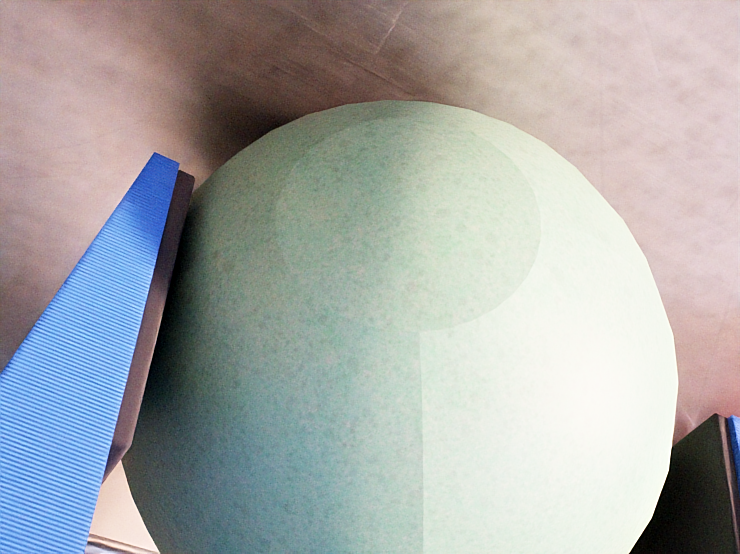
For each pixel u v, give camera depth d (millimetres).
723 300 186
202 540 121
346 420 110
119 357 105
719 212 172
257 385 113
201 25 140
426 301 110
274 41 142
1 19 136
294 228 114
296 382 111
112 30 139
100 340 105
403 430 110
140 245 114
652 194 168
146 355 108
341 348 110
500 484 113
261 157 124
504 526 114
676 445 148
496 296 111
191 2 137
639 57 150
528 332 112
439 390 110
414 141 119
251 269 115
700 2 145
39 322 103
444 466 111
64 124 148
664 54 150
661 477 132
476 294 111
